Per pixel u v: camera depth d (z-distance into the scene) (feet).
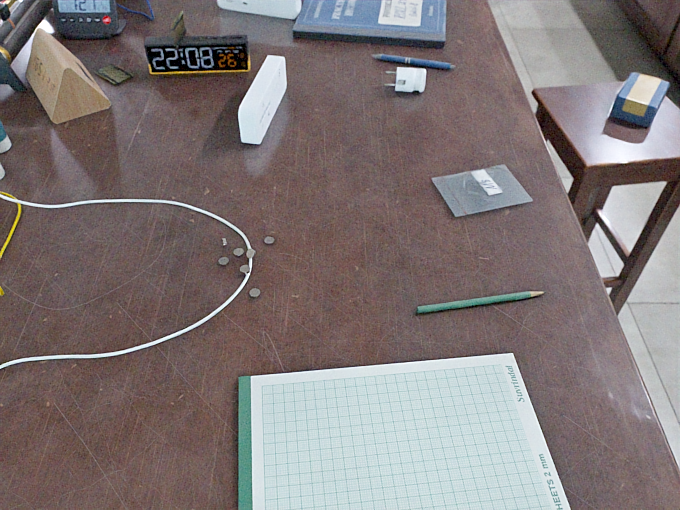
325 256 2.369
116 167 2.743
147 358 2.035
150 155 2.807
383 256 2.372
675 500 1.719
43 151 2.821
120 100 3.126
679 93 8.711
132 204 2.570
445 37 3.632
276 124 2.988
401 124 2.997
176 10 3.853
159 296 2.222
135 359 2.032
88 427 1.859
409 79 3.116
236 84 3.243
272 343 2.082
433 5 3.837
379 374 1.977
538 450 1.799
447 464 1.767
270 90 2.907
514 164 2.783
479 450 1.798
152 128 2.956
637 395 1.953
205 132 2.936
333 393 1.927
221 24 3.724
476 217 2.533
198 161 2.778
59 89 2.879
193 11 3.845
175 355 2.045
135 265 2.328
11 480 1.742
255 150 2.840
